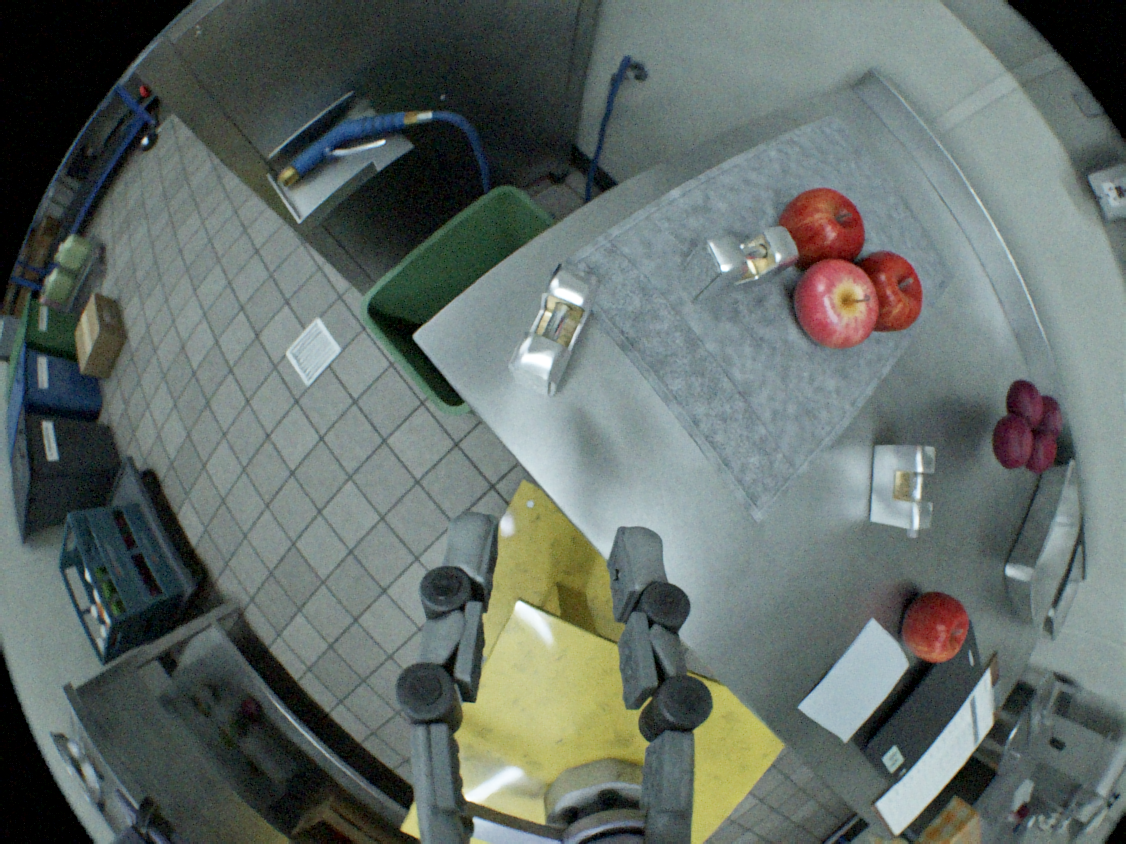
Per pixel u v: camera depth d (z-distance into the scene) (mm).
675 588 104
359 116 418
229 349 1006
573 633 413
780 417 319
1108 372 251
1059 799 353
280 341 1043
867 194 329
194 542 1010
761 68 439
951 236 359
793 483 324
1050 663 624
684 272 288
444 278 833
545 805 397
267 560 1069
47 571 408
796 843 1467
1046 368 356
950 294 357
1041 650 659
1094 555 396
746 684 333
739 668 331
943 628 298
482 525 107
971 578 381
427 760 62
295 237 1021
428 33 341
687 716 78
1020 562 368
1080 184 130
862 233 256
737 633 328
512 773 411
